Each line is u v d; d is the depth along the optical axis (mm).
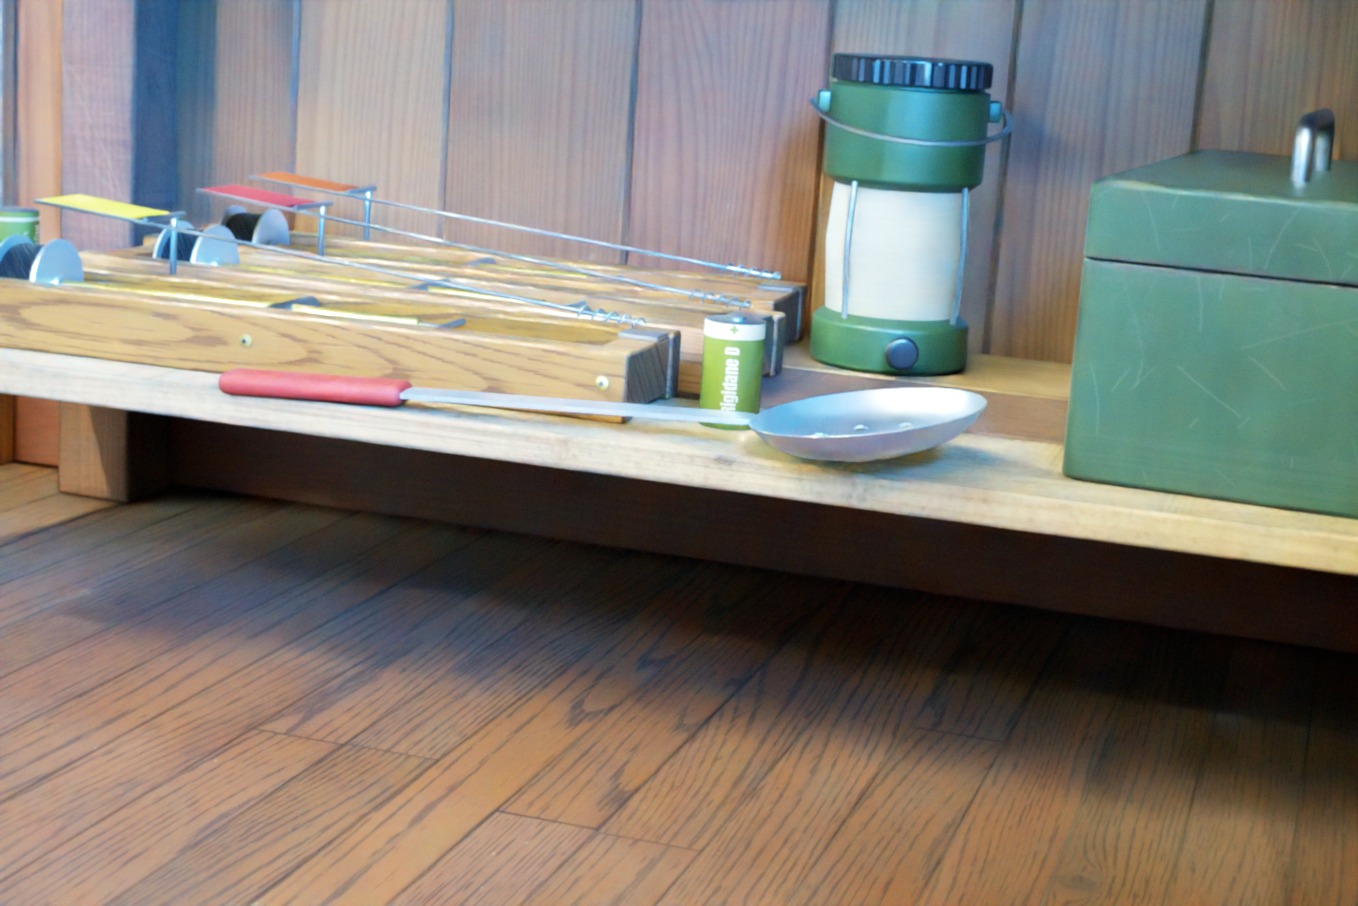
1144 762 1305
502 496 1732
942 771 1267
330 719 1285
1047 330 1579
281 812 1140
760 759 1267
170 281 1378
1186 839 1188
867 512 1644
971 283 1590
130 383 1261
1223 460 1121
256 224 1583
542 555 1679
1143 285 1121
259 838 1105
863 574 1654
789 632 1521
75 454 1752
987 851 1153
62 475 1760
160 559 1597
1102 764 1297
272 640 1426
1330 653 1559
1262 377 1107
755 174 1624
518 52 1662
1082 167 1551
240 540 1663
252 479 1796
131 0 1666
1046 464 1190
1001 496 1120
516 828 1141
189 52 1744
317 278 1413
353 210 1726
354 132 1714
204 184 1761
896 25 1573
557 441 1188
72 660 1359
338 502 1776
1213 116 1518
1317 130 1297
